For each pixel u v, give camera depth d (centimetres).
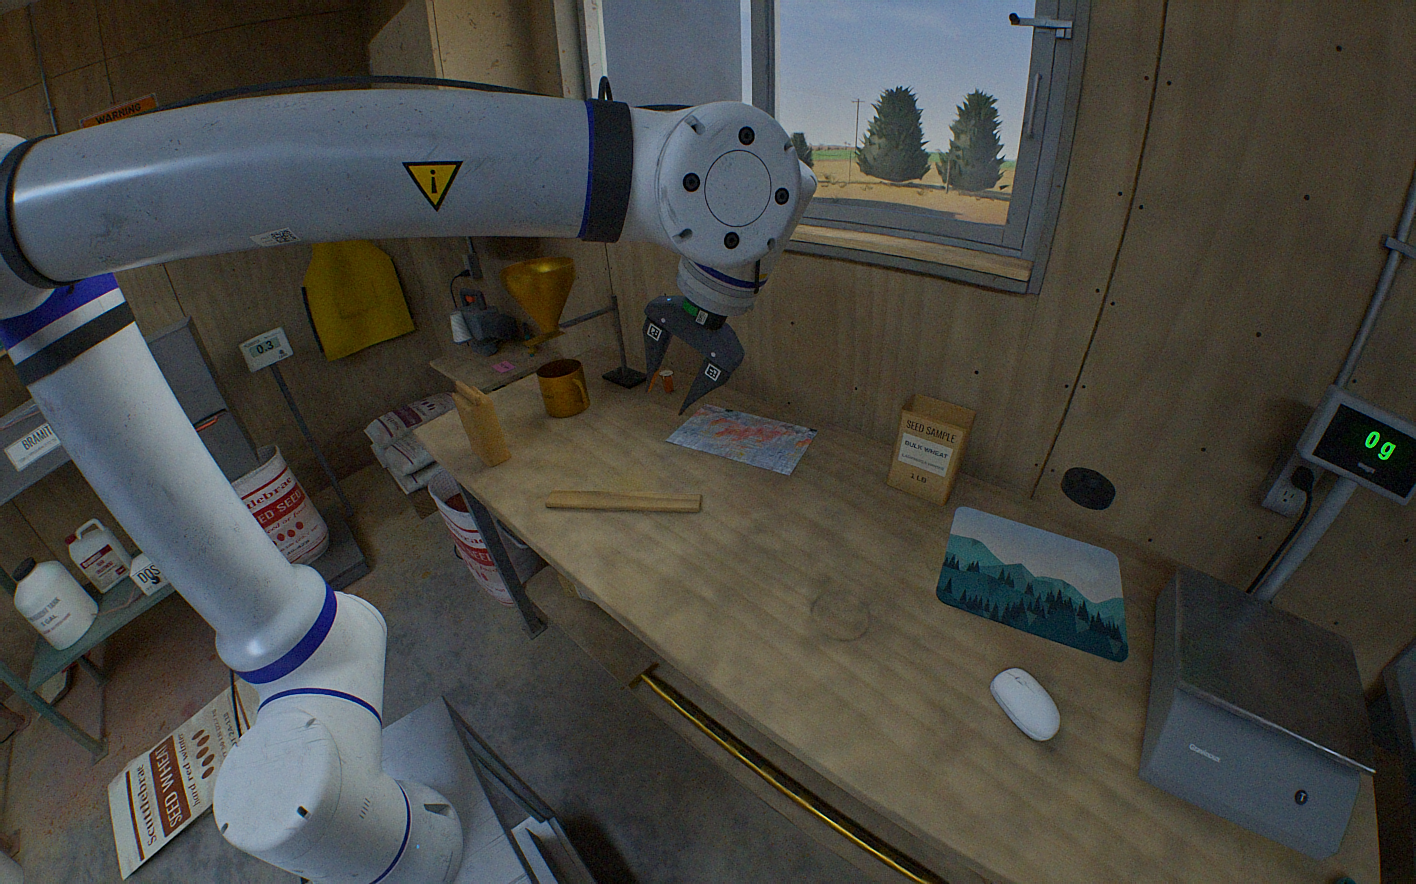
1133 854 36.7
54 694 109.0
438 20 86.5
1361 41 22.2
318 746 37.2
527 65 109.3
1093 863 37.1
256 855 28.7
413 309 248.5
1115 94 47.5
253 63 132.9
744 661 61.4
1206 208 46.9
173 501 30.7
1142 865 35.5
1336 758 30.3
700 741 115.0
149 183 13.5
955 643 61.8
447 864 48.2
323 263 197.3
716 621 66.7
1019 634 62.1
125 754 102.4
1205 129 42.1
